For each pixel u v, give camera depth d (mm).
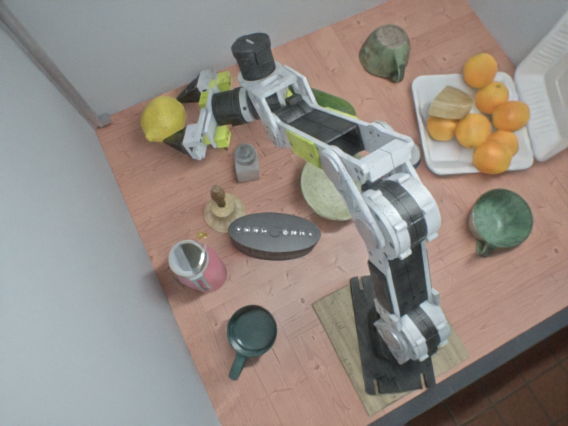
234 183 818
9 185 350
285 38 895
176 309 748
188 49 780
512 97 851
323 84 887
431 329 563
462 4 959
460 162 834
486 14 927
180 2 670
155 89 841
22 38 576
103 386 344
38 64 623
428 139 860
